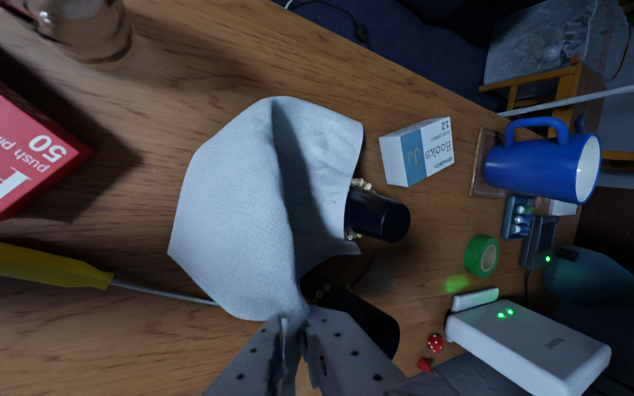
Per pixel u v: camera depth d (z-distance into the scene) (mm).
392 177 250
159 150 158
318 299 182
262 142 130
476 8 1383
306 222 178
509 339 299
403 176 237
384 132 250
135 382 169
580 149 256
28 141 110
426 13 1117
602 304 469
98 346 156
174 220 156
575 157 257
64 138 118
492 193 366
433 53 1262
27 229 133
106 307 155
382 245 271
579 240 876
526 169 295
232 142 133
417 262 307
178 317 177
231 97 174
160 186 161
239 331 202
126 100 146
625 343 545
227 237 109
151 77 150
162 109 155
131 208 154
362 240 256
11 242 131
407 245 293
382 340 155
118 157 148
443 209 318
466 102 311
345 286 195
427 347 345
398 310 301
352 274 255
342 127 201
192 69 160
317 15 925
